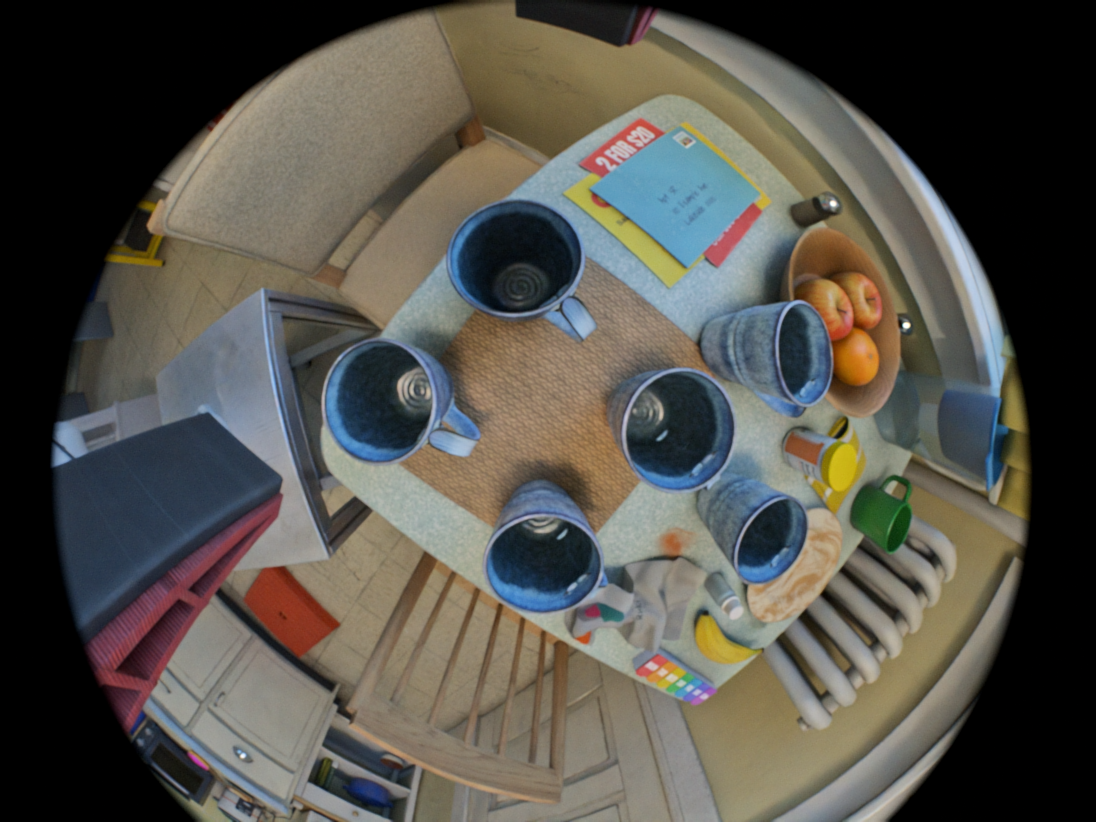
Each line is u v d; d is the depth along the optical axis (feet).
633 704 3.065
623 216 0.977
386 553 4.067
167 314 2.820
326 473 3.533
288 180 0.771
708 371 1.140
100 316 2.137
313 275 1.463
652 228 0.976
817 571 1.412
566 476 1.241
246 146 0.444
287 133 0.539
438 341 1.108
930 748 0.508
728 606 1.202
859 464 1.208
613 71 0.858
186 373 1.279
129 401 2.003
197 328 3.013
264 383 1.354
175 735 1.623
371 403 0.988
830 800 0.834
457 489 1.245
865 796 0.654
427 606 4.305
